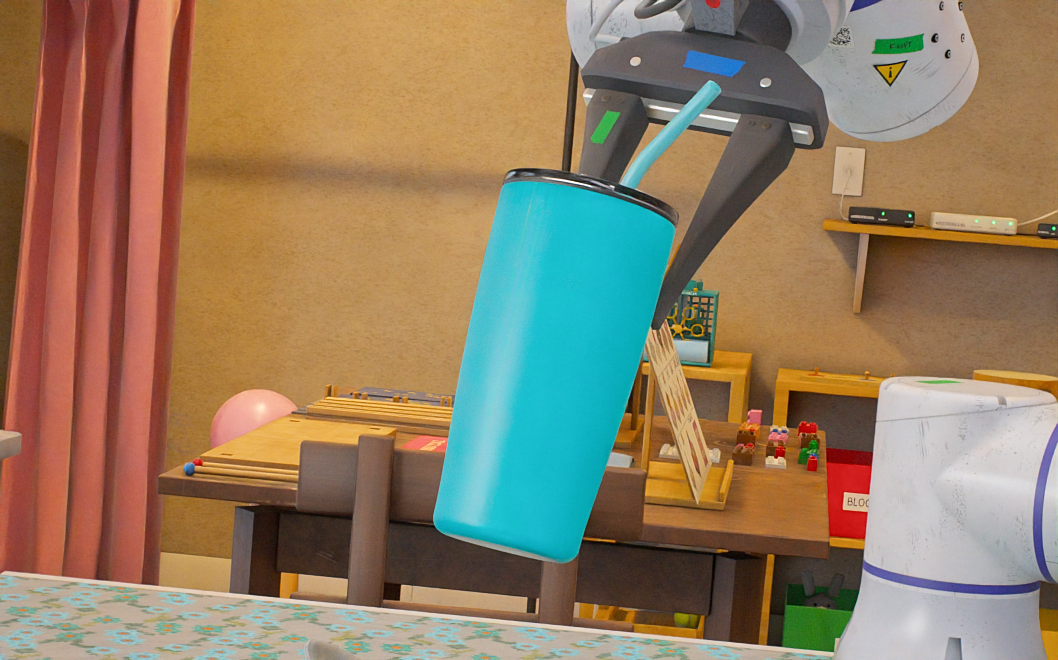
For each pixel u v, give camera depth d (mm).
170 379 5204
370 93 5452
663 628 4944
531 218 1043
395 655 2003
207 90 5503
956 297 5306
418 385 5486
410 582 3049
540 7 5385
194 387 5559
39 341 5323
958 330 5311
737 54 1167
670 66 1173
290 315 5515
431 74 5430
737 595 2974
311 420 3534
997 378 5041
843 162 5313
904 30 1292
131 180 5153
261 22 5474
